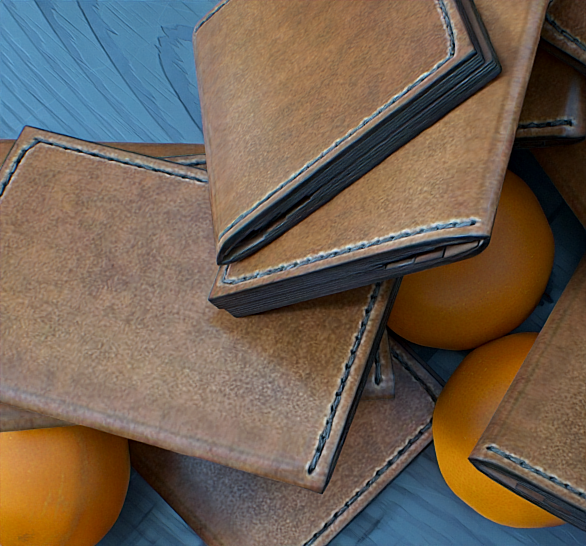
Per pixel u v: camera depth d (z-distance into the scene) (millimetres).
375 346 338
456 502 396
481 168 294
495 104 303
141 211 351
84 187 354
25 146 361
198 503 389
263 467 319
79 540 359
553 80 346
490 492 362
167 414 324
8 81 407
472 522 395
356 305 339
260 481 388
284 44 357
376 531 395
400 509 396
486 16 322
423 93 306
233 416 323
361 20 338
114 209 351
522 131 350
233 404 324
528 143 356
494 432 339
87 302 337
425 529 395
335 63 334
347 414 324
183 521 395
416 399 390
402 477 397
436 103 308
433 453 397
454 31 310
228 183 339
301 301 322
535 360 353
